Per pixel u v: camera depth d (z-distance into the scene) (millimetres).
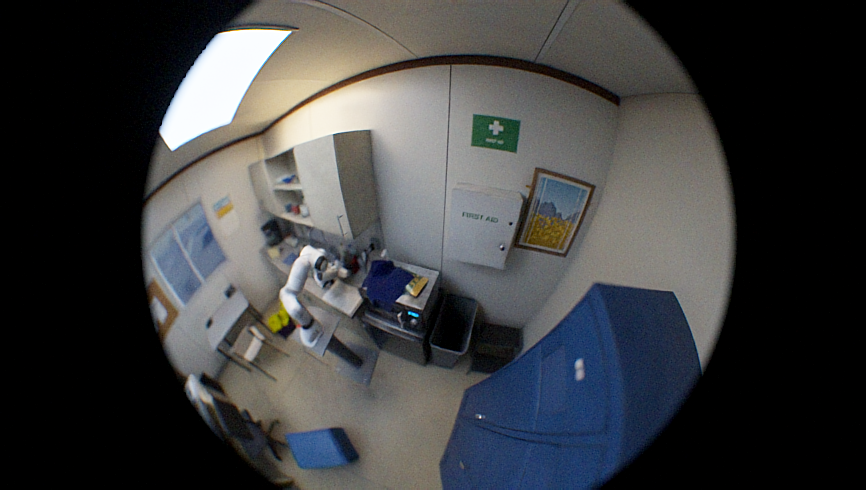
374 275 1138
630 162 400
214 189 696
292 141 1109
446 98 703
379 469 414
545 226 907
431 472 455
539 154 721
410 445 723
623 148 432
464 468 235
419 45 444
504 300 1371
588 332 209
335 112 876
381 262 1154
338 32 223
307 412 736
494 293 1356
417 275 1127
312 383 1061
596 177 647
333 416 820
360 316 1186
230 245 1049
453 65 583
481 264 1030
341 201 869
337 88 762
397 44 414
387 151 963
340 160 758
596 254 687
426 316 1084
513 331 1423
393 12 192
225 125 356
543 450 99
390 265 1200
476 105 686
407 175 1019
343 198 859
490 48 427
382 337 1220
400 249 1396
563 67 383
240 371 632
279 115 933
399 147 929
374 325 1102
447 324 1792
